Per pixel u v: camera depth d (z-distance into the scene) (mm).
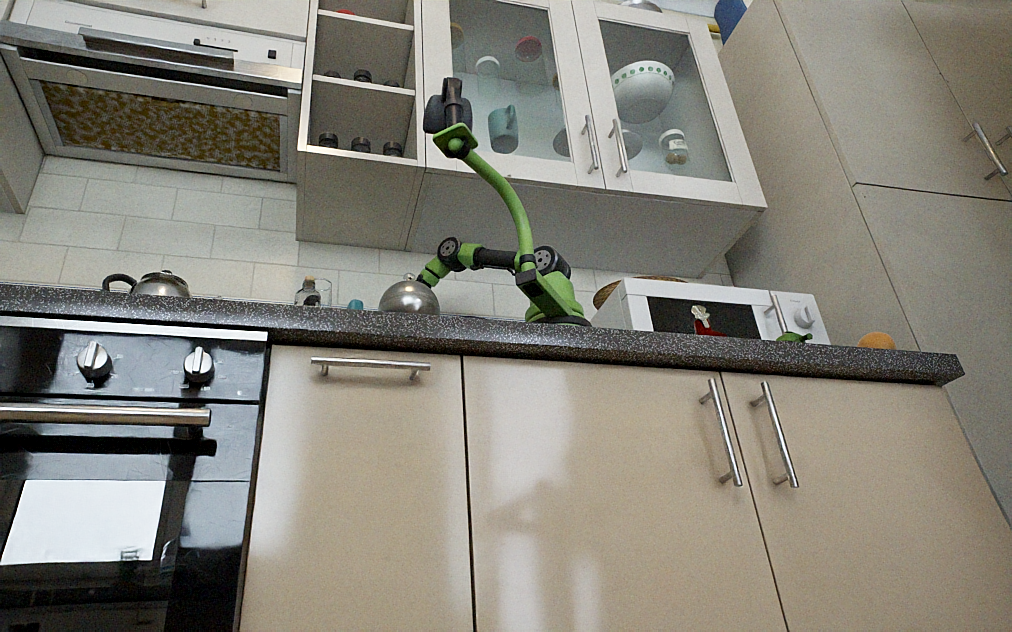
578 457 1020
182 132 1695
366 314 1010
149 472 833
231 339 940
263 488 894
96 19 1573
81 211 1684
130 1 1608
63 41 1492
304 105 1576
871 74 1877
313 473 918
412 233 1780
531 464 997
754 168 1838
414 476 948
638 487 1019
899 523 1095
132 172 1771
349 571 869
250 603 827
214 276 1678
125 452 838
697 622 941
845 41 1930
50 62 1509
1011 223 1683
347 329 990
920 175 1701
